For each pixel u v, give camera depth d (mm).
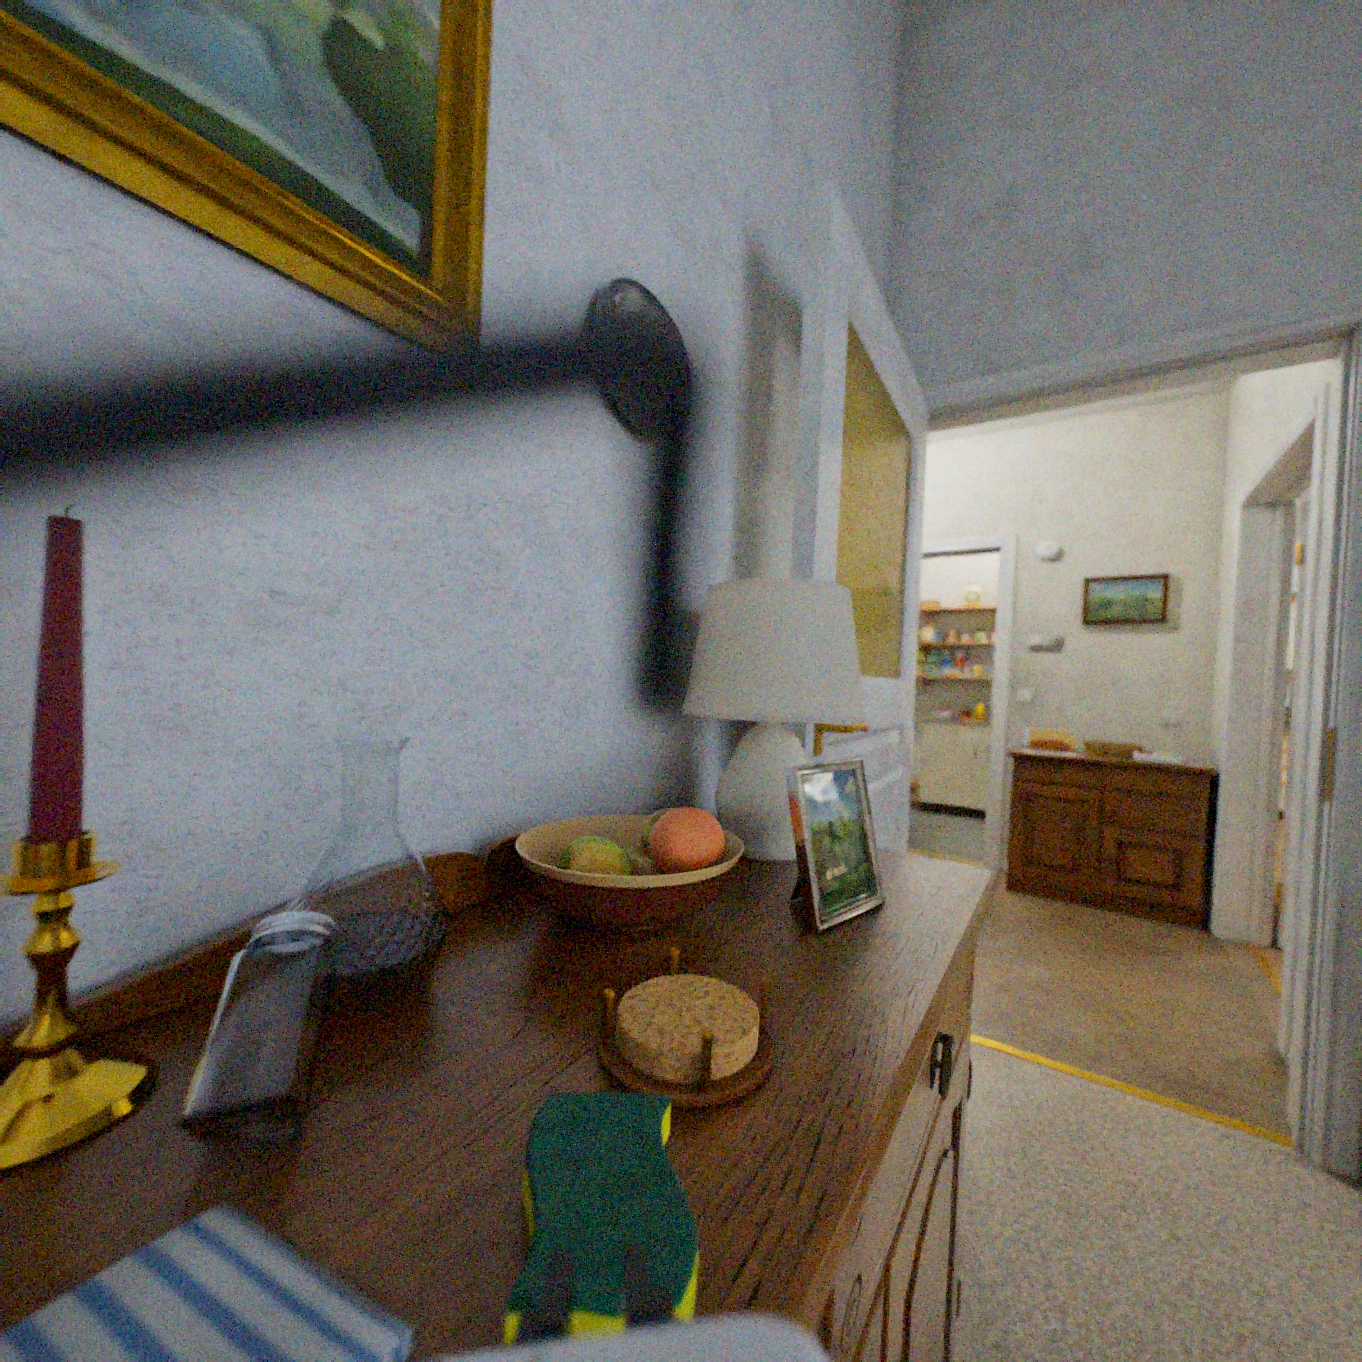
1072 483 3219
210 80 407
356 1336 207
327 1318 213
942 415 1776
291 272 467
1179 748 2959
